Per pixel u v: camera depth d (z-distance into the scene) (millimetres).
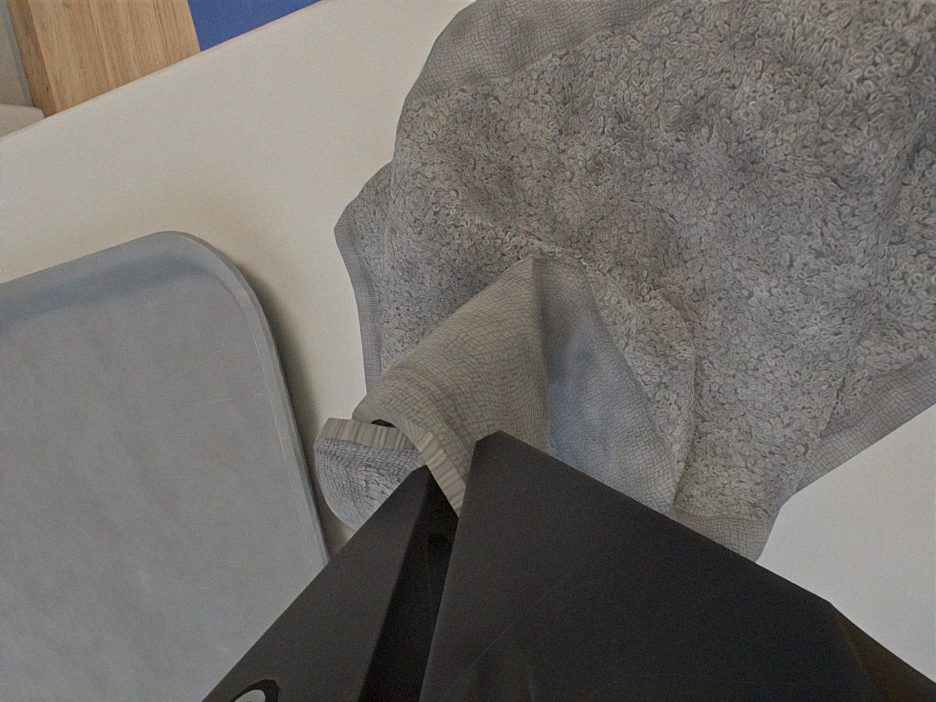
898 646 154
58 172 261
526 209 159
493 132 153
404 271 163
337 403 219
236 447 243
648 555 52
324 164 200
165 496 270
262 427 234
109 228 254
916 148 115
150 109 229
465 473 88
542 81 147
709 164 131
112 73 1281
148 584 290
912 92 104
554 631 50
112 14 1245
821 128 111
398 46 180
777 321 136
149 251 218
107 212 252
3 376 309
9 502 333
